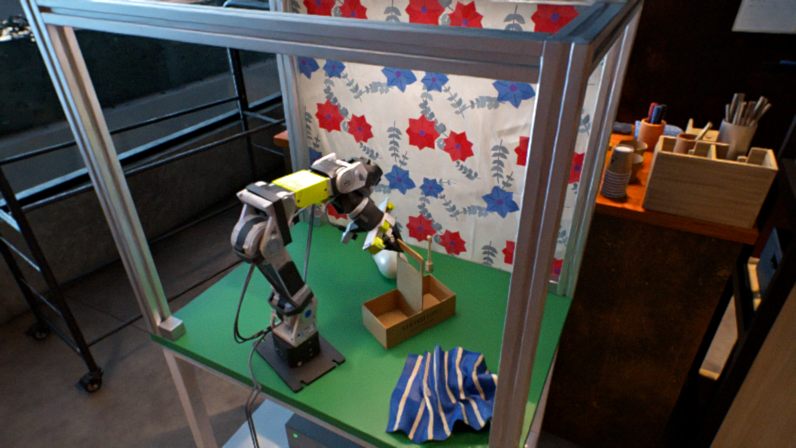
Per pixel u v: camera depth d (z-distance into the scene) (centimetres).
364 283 127.9
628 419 155.6
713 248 119.0
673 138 121.5
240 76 327.4
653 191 118.9
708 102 242.2
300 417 139.9
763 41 222.1
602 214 127.7
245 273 132.2
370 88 124.8
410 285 109.9
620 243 129.1
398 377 101.0
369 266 134.3
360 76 124.5
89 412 185.3
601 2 64.3
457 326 113.7
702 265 122.1
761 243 261.4
